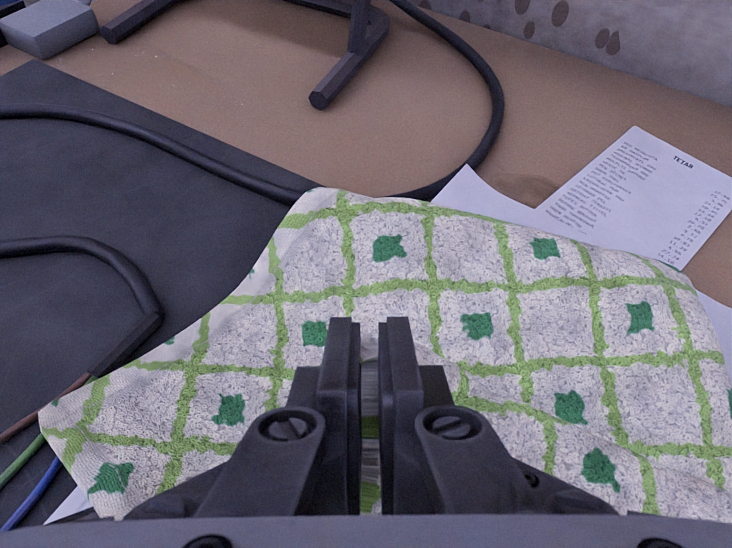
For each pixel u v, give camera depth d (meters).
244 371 0.194
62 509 0.166
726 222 0.270
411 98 0.319
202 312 0.215
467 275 0.193
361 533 0.054
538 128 0.309
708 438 0.178
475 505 0.069
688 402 0.182
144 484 0.161
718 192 0.283
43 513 0.166
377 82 0.327
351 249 0.195
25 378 0.193
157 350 0.197
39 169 0.259
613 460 0.157
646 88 0.342
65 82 0.303
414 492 0.088
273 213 0.251
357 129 0.297
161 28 0.349
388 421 0.095
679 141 0.310
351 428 0.096
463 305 0.191
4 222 0.237
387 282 0.191
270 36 0.352
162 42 0.339
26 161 0.262
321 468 0.086
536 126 0.310
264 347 0.200
